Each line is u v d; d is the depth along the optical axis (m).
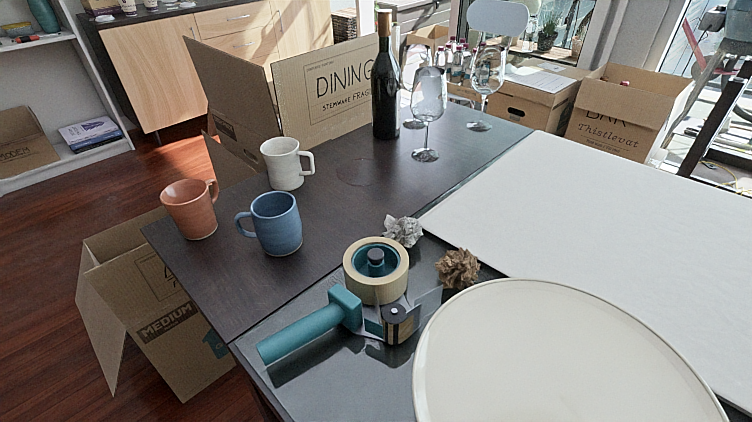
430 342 0.406
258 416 1.198
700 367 0.480
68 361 1.361
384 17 0.826
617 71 1.737
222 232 0.729
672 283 0.584
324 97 1.073
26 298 1.588
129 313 0.948
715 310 0.545
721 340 0.508
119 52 2.152
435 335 0.414
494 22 2.080
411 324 0.510
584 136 1.725
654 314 0.542
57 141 2.454
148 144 2.602
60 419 1.206
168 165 2.383
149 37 2.222
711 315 0.539
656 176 0.806
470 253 0.590
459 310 0.439
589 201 0.746
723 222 0.689
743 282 0.583
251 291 0.615
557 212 0.723
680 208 0.723
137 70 2.252
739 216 0.701
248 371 0.509
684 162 1.464
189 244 0.705
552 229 0.686
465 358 0.393
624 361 0.386
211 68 1.128
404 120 1.082
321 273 0.641
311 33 2.959
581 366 0.383
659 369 0.378
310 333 0.498
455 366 0.386
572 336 0.409
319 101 1.067
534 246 0.654
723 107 1.308
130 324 0.968
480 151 0.938
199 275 0.645
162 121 2.476
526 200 0.754
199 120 2.876
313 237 0.711
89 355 1.377
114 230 1.291
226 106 1.205
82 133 2.360
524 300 0.447
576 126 1.730
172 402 1.239
